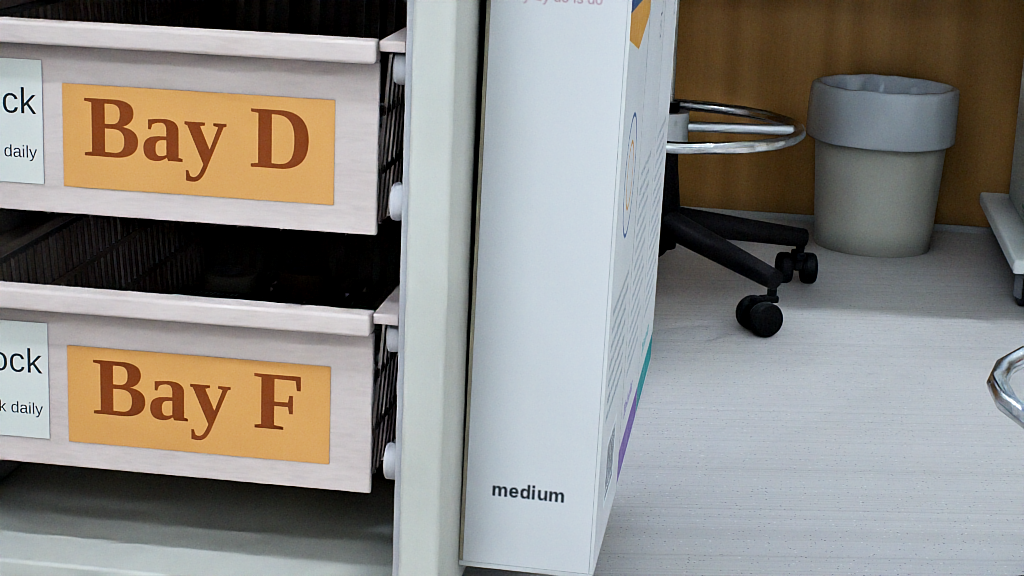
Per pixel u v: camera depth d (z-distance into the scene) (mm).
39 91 1340
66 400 1396
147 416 1389
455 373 1373
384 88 1947
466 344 1415
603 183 1369
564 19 1344
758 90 3411
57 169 1353
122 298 1353
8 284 1374
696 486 2067
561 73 1354
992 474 2144
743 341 2646
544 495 1434
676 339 2642
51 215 1601
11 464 1584
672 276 3001
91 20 1634
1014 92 3345
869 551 1903
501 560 1452
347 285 1968
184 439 1389
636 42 1410
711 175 3461
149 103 1330
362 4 1936
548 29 1348
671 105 2799
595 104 1356
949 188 3403
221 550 1443
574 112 1359
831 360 2571
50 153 1351
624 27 1339
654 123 1722
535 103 1362
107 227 1713
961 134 3376
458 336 1374
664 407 2338
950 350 2644
